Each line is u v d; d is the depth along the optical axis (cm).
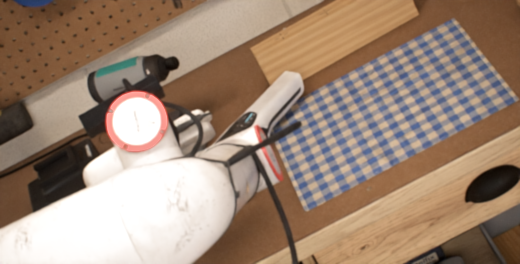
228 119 231.9
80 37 240.7
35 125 250.5
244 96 235.7
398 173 198.6
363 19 229.0
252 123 216.5
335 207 198.9
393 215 204.4
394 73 220.2
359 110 216.1
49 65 242.1
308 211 201.0
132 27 242.0
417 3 234.7
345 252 206.0
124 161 164.5
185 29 247.4
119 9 239.6
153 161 162.4
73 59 242.6
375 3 228.1
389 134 207.3
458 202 206.0
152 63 218.0
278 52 227.5
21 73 241.7
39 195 234.3
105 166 178.3
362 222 198.1
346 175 203.8
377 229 205.1
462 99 206.1
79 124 252.6
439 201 205.0
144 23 242.1
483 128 198.2
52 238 121.2
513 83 203.7
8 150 252.0
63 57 241.9
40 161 236.8
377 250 207.2
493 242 251.1
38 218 123.6
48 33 238.9
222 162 127.2
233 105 234.9
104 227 120.2
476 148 196.0
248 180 139.9
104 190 122.4
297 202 204.0
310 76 231.2
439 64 216.4
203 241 123.0
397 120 209.3
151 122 163.1
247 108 232.0
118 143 162.4
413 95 212.7
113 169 178.2
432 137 201.8
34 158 251.6
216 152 138.9
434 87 211.9
